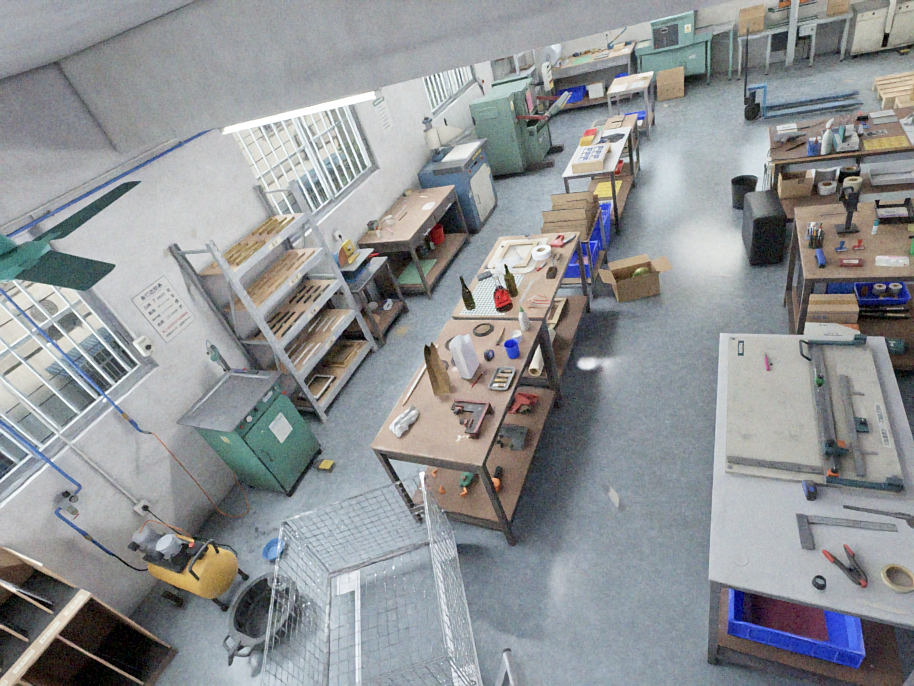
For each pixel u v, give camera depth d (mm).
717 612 2121
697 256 5048
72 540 3308
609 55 8954
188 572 3263
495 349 3446
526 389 4000
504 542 3269
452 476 3545
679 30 8380
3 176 2924
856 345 2588
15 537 3038
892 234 3172
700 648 2529
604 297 4963
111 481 3493
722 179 6094
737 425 2426
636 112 7991
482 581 3111
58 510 3170
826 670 2217
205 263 4080
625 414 3787
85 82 3148
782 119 6892
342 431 4541
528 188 7536
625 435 3641
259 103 2764
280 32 2447
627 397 3907
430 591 3156
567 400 4060
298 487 4163
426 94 6929
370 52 2346
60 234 1765
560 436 3801
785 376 2565
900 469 2056
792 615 2393
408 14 2174
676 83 8552
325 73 2500
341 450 4356
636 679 2505
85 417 3401
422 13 2150
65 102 3182
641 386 3953
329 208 5397
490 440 2834
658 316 4525
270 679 3018
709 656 2421
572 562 3044
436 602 3092
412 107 6638
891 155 4282
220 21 2528
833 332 3465
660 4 1829
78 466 3323
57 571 3239
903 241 3095
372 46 2324
